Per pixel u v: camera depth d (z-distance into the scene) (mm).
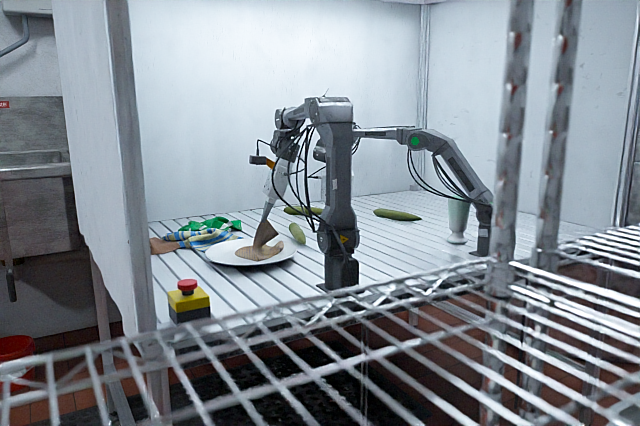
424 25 2244
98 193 1117
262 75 1962
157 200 1852
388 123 2297
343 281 1127
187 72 1819
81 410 1918
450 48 2179
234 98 1918
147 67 1748
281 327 1018
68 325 2587
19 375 2029
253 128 1988
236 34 1875
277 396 1986
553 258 591
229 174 1967
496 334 388
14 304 2446
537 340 620
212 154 1925
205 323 414
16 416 1896
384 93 2260
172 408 1916
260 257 1377
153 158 1817
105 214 1086
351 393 2006
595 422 1826
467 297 2973
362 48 2155
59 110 2350
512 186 538
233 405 1931
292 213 1898
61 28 1424
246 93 1942
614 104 1601
